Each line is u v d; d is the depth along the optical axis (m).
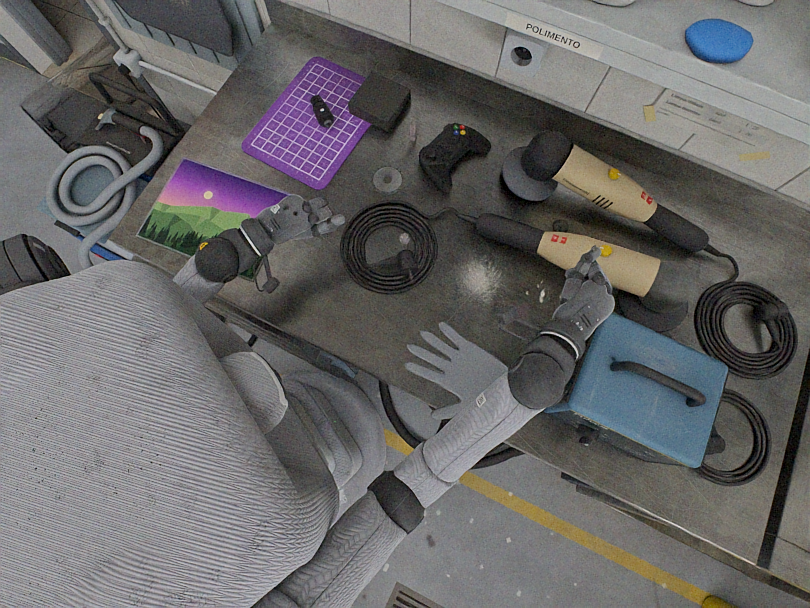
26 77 2.106
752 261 0.841
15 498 0.368
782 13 0.451
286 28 1.013
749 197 0.835
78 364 0.409
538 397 0.519
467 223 0.867
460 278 0.835
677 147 0.832
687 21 0.447
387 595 1.470
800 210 0.804
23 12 1.864
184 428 0.399
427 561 1.499
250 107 0.950
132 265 0.473
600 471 0.736
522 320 0.569
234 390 0.466
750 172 0.803
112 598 0.342
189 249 0.852
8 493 0.369
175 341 0.439
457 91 0.949
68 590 0.348
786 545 0.699
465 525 1.530
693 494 0.724
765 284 0.827
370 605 1.462
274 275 0.839
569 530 1.522
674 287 0.702
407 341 0.801
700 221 0.866
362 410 1.476
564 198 0.881
